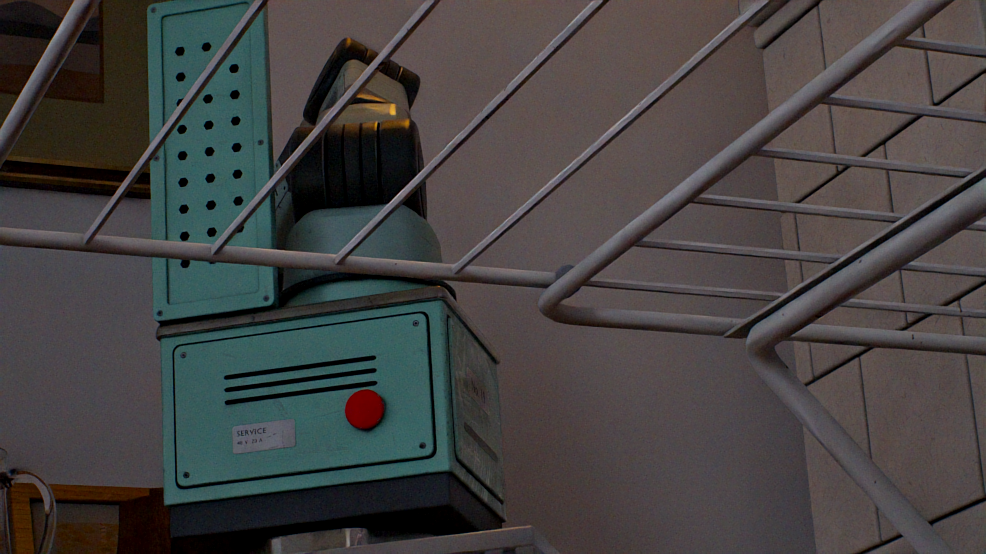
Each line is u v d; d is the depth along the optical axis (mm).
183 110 1210
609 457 3147
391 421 2029
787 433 3265
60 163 2953
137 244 1390
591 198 3263
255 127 2141
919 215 1363
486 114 1239
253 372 2072
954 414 2804
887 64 2990
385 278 2118
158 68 2181
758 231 3353
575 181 3262
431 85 3222
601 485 3129
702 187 1307
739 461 3222
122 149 2995
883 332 1600
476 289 3149
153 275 2121
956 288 2819
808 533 3228
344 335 2063
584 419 3150
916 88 2927
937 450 2831
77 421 2880
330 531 2029
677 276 3277
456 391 2048
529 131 3259
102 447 2882
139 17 3063
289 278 2161
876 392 2961
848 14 3084
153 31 2194
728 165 1280
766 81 3267
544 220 3223
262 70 2156
